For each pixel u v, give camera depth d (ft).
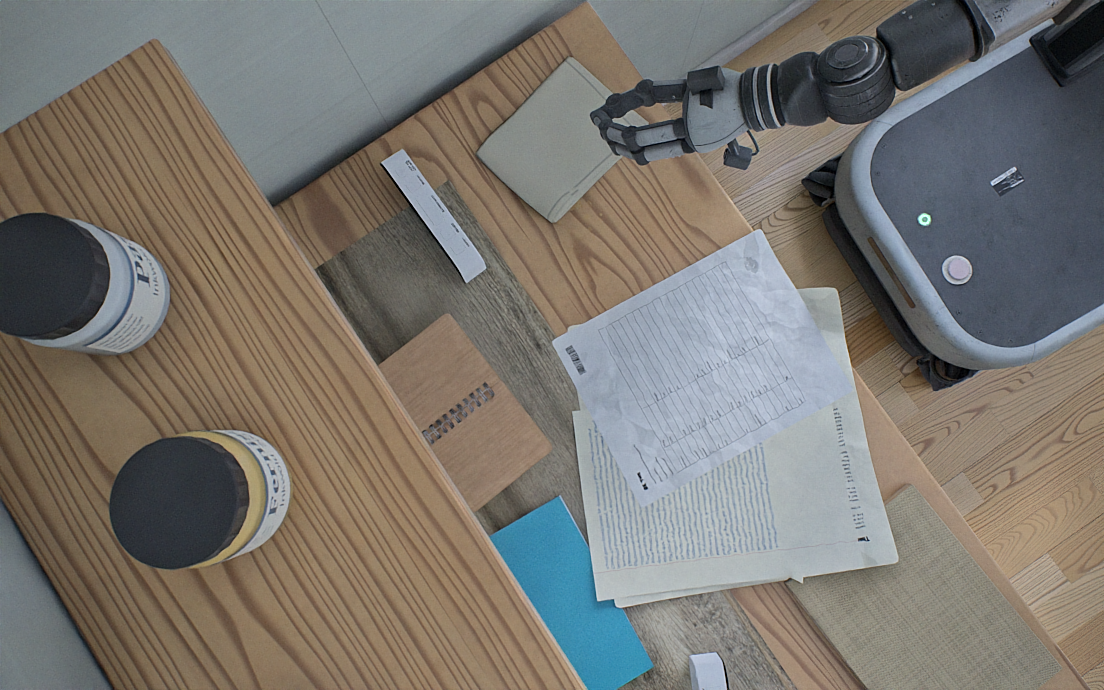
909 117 5.396
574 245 3.743
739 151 3.200
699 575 3.563
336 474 1.761
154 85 1.862
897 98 6.298
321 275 3.739
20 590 1.671
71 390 1.789
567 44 3.848
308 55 3.034
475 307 3.713
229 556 1.565
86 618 1.736
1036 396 6.036
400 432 1.769
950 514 3.587
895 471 3.611
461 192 3.778
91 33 2.333
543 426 3.649
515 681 1.709
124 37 2.418
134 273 1.650
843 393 3.644
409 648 1.719
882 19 6.369
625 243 3.740
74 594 1.742
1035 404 6.030
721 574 3.564
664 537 3.585
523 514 3.608
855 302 6.131
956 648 3.470
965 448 6.003
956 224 5.314
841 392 3.644
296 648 1.723
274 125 3.310
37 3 2.143
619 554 3.567
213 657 1.723
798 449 3.620
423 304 3.718
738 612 3.550
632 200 3.762
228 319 1.801
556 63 3.839
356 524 1.749
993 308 5.251
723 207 3.752
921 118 5.394
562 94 3.798
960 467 5.988
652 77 5.697
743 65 6.346
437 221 3.522
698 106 2.981
